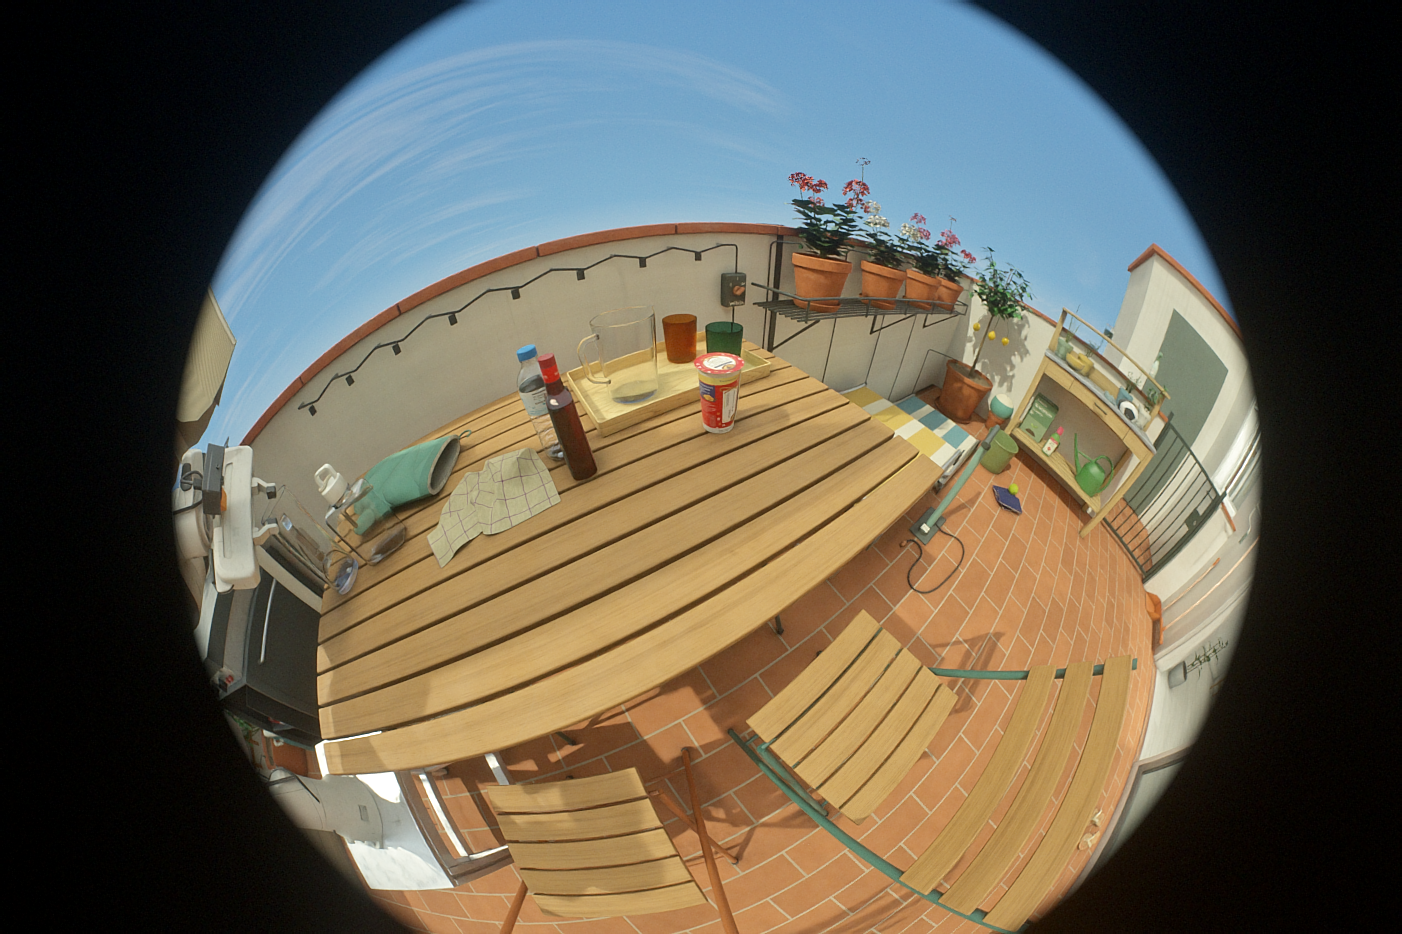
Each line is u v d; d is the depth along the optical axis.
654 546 0.336
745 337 0.931
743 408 0.522
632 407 0.520
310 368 0.218
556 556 0.321
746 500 0.382
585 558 0.322
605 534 0.345
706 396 0.425
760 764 0.508
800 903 0.266
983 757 0.506
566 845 0.218
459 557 0.307
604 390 0.566
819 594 1.037
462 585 0.282
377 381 0.383
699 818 0.368
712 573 0.314
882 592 1.026
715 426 0.462
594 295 0.604
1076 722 0.115
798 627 0.955
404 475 0.351
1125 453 0.798
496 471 0.393
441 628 0.239
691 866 0.368
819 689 0.444
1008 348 1.499
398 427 0.476
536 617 0.269
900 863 0.308
